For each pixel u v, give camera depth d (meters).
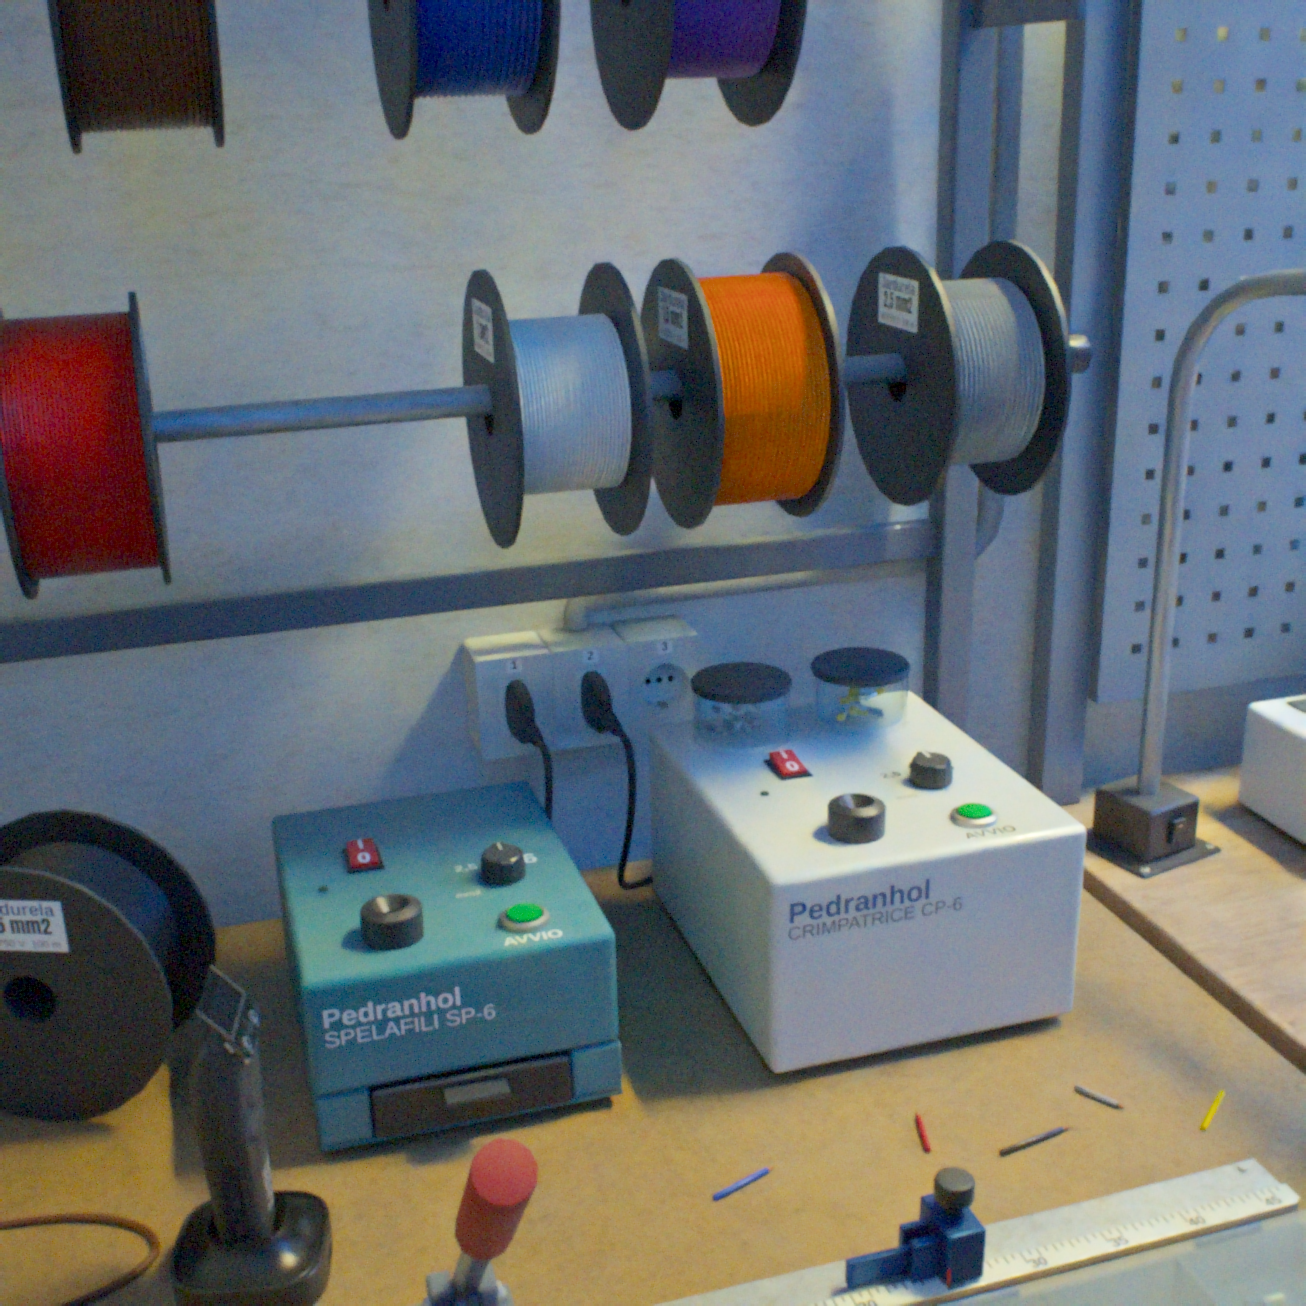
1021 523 1.369
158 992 0.962
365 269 1.144
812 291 1.023
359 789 1.270
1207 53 1.200
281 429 0.989
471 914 0.990
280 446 1.167
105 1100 0.993
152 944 0.996
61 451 0.889
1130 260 1.237
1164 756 1.494
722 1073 1.037
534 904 0.986
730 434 1.005
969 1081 1.020
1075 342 1.128
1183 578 1.346
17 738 1.178
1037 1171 0.933
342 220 1.129
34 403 0.885
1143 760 1.296
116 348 0.908
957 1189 0.826
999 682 1.414
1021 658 1.413
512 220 1.164
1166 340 1.269
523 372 0.982
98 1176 0.950
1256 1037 1.056
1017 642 1.406
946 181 1.201
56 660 1.168
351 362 1.163
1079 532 1.318
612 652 1.236
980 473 1.176
